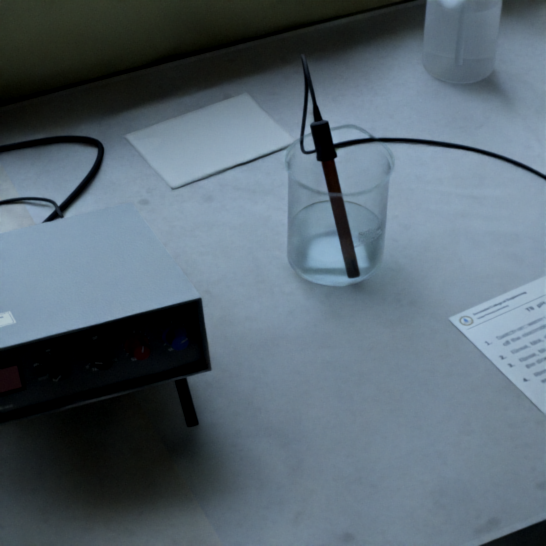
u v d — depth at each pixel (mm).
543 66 1634
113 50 1603
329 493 1212
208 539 1178
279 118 1563
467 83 1610
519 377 1302
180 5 1601
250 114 1566
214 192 1478
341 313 1360
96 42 1587
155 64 1632
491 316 1355
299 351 1325
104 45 1594
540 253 1418
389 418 1270
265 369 1310
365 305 1367
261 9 1651
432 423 1266
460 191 1481
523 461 1237
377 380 1301
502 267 1404
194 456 1239
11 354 1166
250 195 1475
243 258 1410
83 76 1610
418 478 1224
